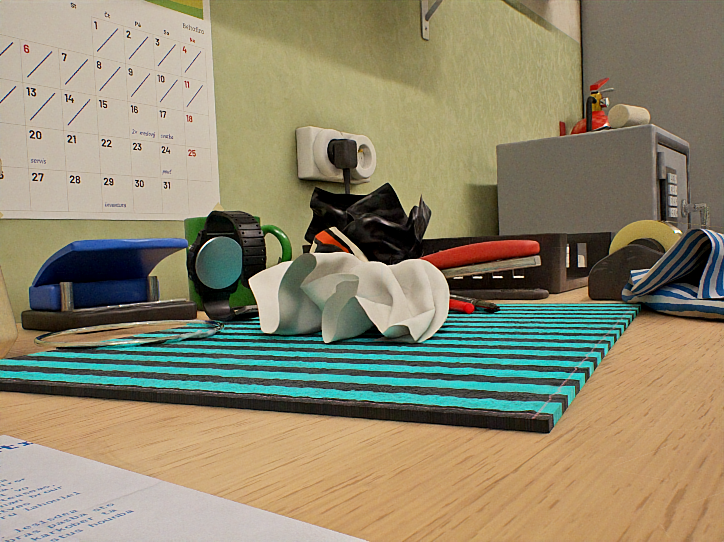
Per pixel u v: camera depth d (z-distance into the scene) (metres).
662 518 0.141
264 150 0.945
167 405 0.266
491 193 1.551
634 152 1.270
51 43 0.694
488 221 1.536
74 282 0.604
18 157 0.664
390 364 0.312
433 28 1.342
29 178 0.673
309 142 0.985
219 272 0.558
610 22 2.037
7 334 0.405
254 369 0.314
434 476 0.171
